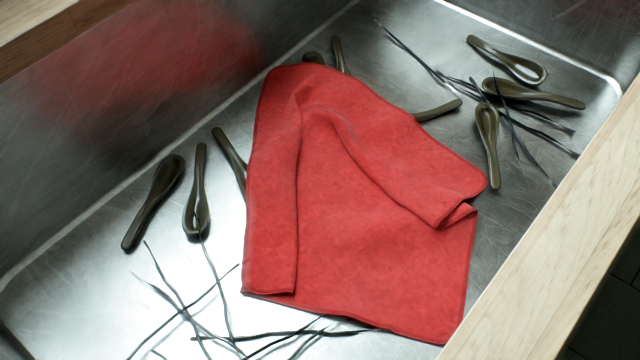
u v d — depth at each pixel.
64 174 0.598
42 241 0.619
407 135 0.701
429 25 0.838
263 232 0.617
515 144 0.702
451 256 0.607
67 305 0.583
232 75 0.734
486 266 0.603
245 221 0.640
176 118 0.691
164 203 0.656
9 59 0.488
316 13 0.813
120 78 0.594
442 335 0.556
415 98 0.750
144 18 0.580
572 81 0.766
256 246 0.609
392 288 0.587
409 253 0.608
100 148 0.619
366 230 0.612
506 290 0.339
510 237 0.624
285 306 0.579
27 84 0.514
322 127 0.710
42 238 0.617
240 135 0.716
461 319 0.564
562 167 0.680
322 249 0.614
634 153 0.400
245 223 0.639
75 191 0.621
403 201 0.632
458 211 0.619
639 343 1.245
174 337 0.561
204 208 0.638
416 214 0.619
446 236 0.613
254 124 0.723
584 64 0.780
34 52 0.504
